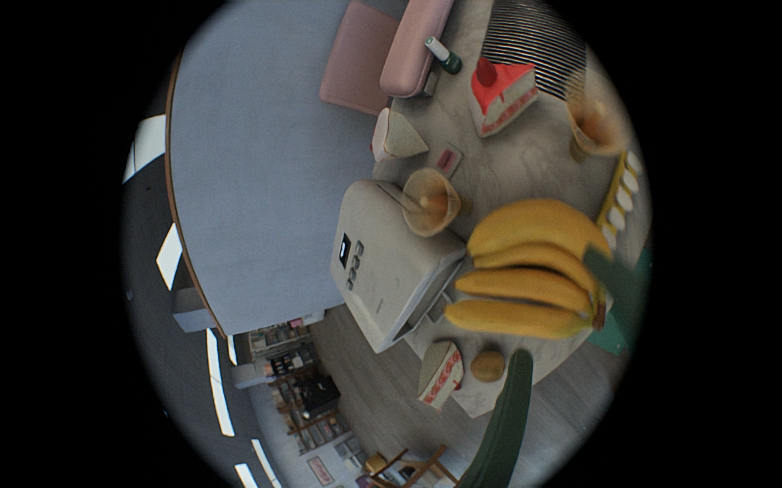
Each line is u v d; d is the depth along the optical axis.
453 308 0.171
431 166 0.278
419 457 1.496
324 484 2.218
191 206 0.437
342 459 3.170
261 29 0.266
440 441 1.204
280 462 2.301
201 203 0.472
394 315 0.227
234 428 1.562
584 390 0.328
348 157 0.872
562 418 0.383
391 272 0.222
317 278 1.194
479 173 0.217
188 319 1.434
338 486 2.295
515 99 0.129
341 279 0.342
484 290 0.174
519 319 0.145
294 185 0.765
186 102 0.227
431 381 0.229
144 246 0.681
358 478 2.684
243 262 0.755
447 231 0.251
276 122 0.553
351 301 0.320
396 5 0.447
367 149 0.914
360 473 2.881
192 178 0.396
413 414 1.511
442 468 0.925
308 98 0.578
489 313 0.158
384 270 0.233
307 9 0.306
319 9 0.331
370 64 0.452
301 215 0.876
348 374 2.837
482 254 0.177
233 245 0.675
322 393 3.454
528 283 0.151
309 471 2.449
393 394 1.763
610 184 0.076
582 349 0.416
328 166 0.830
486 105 0.138
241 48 0.269
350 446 3.640
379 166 0.380
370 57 0.435
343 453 3.303
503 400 0.059
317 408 3.178
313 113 0.632
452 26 0.175
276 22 0.281
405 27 0.176
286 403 4.092
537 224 0.124
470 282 0.183
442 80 0.227
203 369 1.598
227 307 0.779
